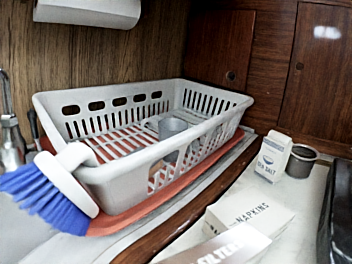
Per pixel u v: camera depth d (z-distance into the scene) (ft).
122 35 1.648
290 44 1.756
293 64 1.766
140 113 1.834
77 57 1.326
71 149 0.465
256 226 0.606
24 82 0.969
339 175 0.941
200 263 0.281
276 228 0.585
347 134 1.477
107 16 1.152
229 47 2.058
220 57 2.124
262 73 1.924
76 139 1.255
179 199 0.952
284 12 1.769
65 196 0.363
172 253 0.571
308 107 1.696
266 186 1.132
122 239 0.588
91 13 1.050
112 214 0.695
